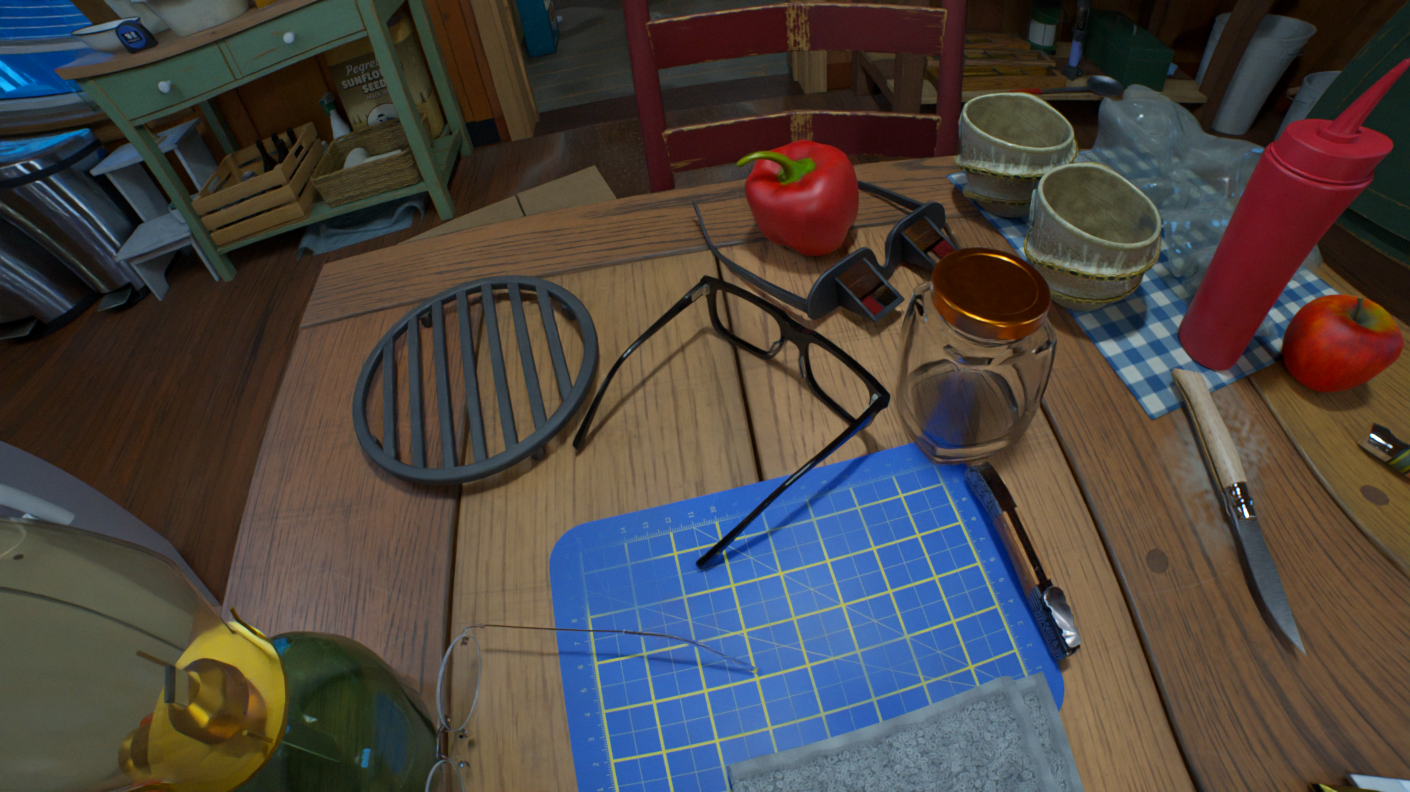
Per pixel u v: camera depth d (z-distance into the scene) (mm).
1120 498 338
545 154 2099
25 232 1687
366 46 1702
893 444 380
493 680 315
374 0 1368
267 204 1752
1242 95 1793
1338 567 285
